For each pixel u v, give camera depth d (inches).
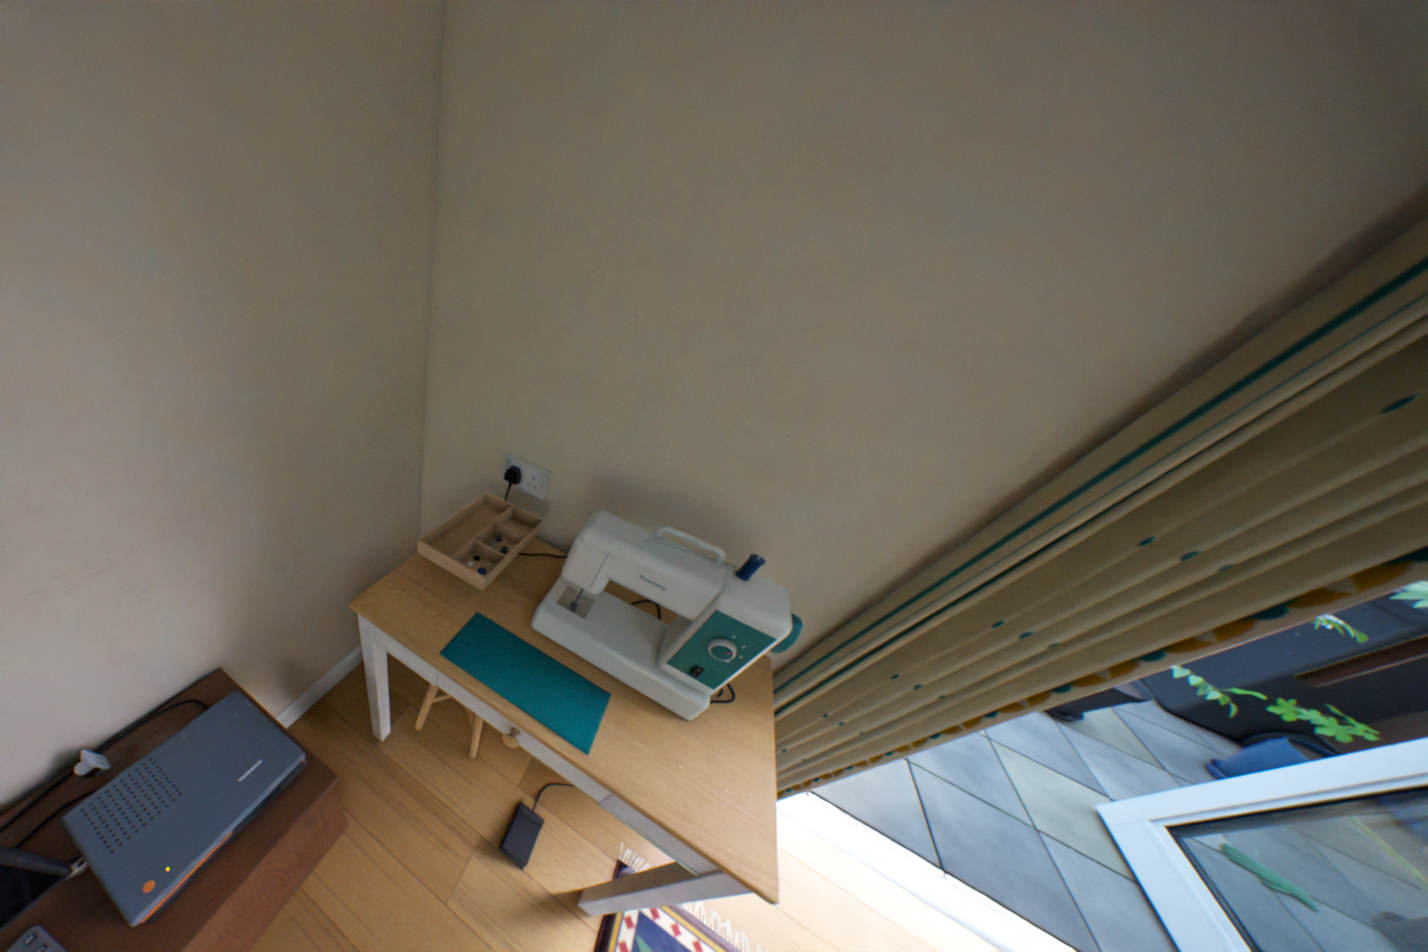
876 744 32.01
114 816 23.27
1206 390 15.99
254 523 30.81
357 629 53.74
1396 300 12.58
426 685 57.38
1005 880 50.61
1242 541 16.81
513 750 52.25
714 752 26.32
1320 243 14.21
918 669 26.99
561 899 40.94
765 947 40.87
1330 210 13.83
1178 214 15.36
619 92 22.07
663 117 21.66
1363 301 13.16
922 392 21.77
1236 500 16.57
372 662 36.09
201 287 20.65
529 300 30.75
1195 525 17.43
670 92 21.03
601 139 23.53
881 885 47.50
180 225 18.78
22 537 19.35
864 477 25.14
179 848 22.69
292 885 33.85
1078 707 74.08
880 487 24.96
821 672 30.27
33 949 19.95
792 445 26.35
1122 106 14.87
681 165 22.26
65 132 14.74
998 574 21.90
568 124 23.99
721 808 23.51
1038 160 16.38
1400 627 63.33
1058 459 20.34
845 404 23.80
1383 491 14.26
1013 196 17.13
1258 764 67.60
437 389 40.38
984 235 18.05
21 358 16.54
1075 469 19.35
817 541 28.56
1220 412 15.42
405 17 22.63
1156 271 16.23
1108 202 16.02
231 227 20.50
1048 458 20.51
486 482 43.47
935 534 24.68
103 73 14.82
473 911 38.96
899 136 17.91
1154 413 17.28
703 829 22.40
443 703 55.66
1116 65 14.54
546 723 25.65
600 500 36.73
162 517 24.63
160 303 19.55
